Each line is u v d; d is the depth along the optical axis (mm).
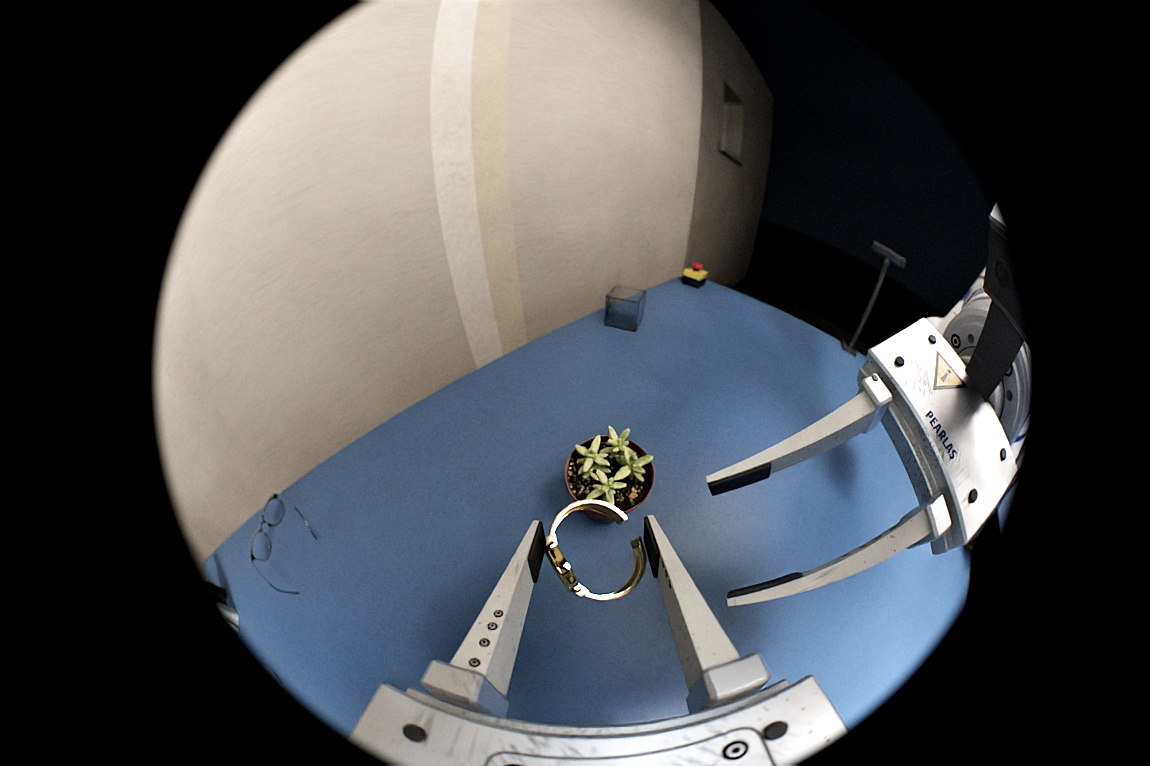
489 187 407
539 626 174
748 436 359
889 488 231
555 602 196
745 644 138
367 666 77
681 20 271
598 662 145
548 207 528
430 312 458
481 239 461
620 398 425
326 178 178
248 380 181
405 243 352
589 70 339
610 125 487
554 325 744
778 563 205
